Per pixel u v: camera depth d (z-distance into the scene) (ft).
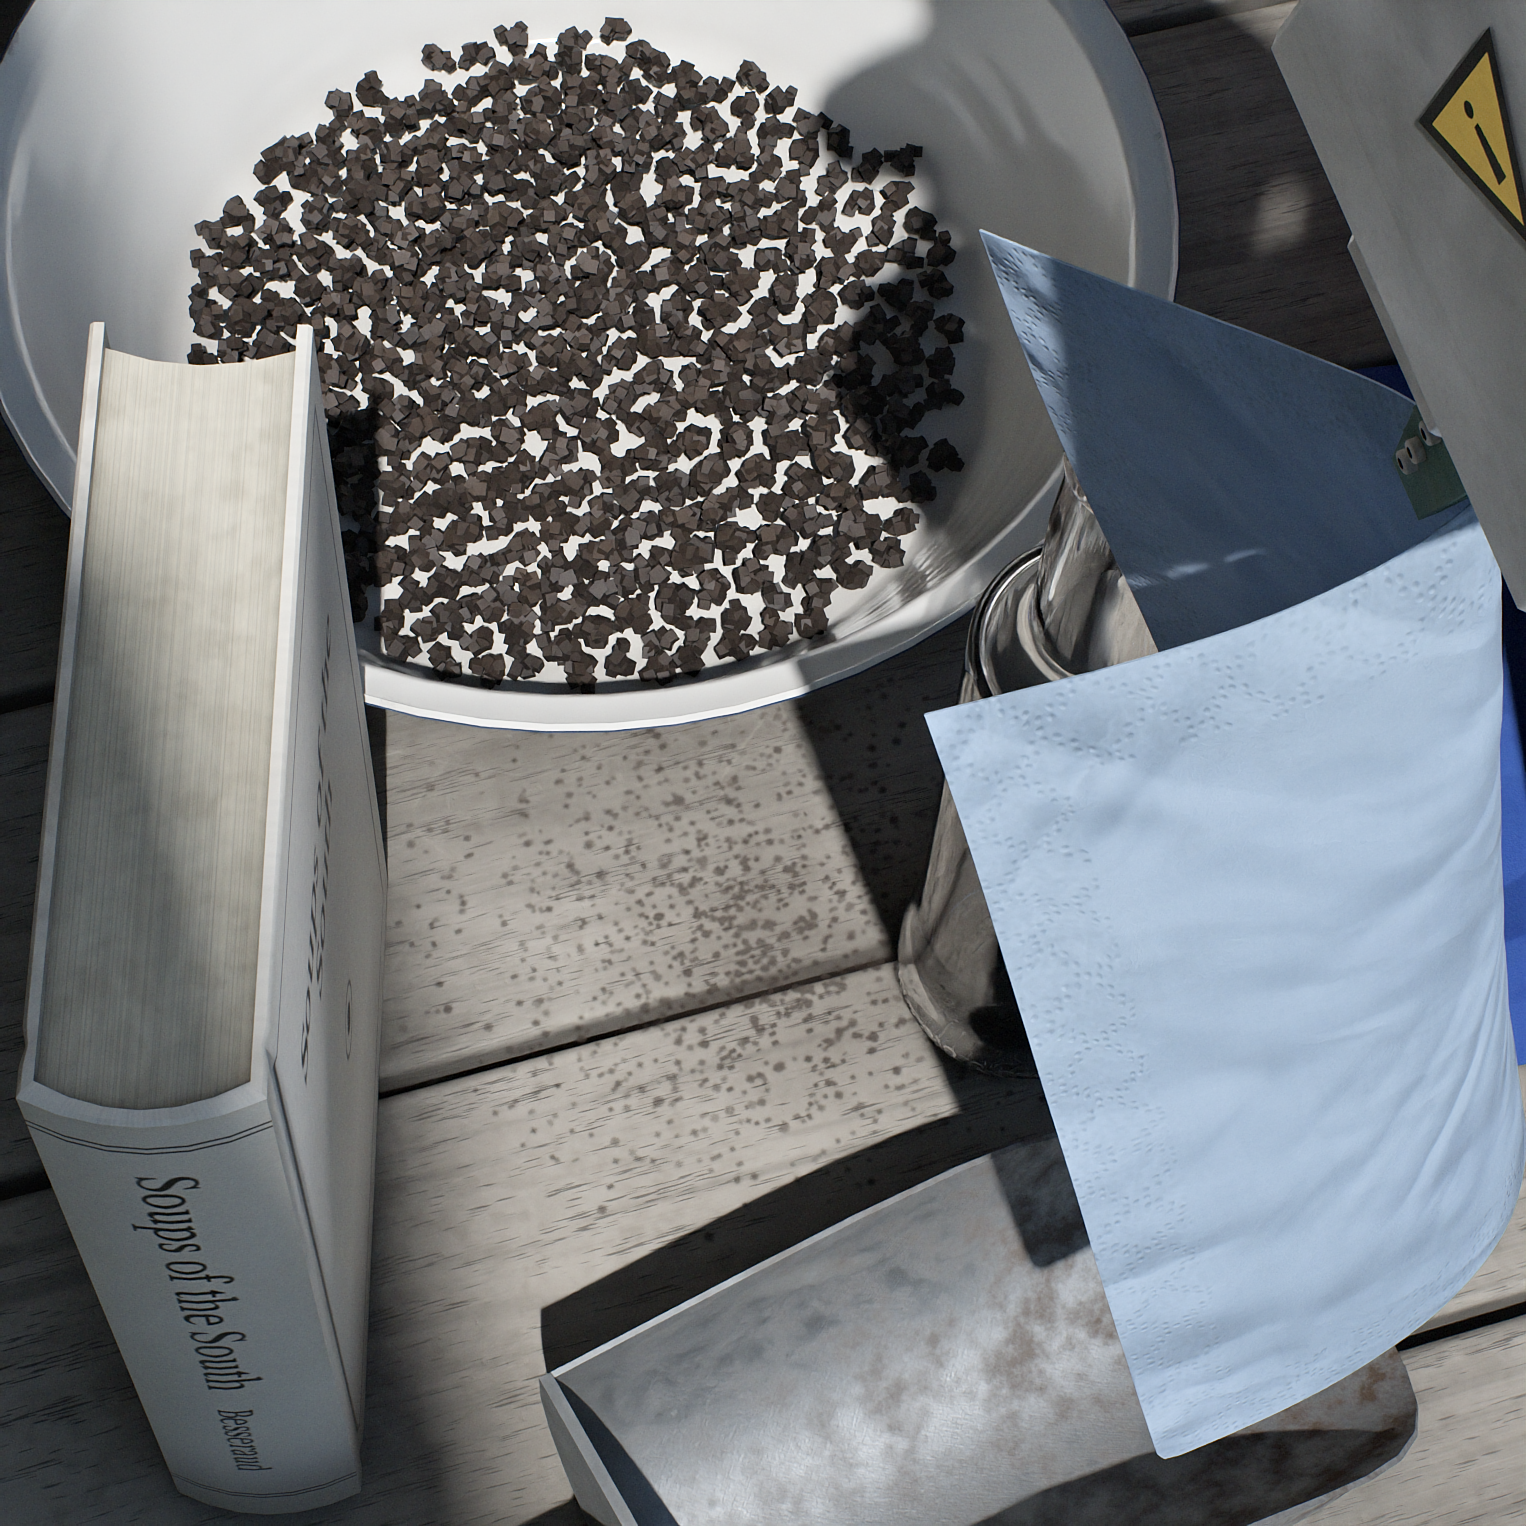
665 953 2.407
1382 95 0.964
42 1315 2.271
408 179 2.603
